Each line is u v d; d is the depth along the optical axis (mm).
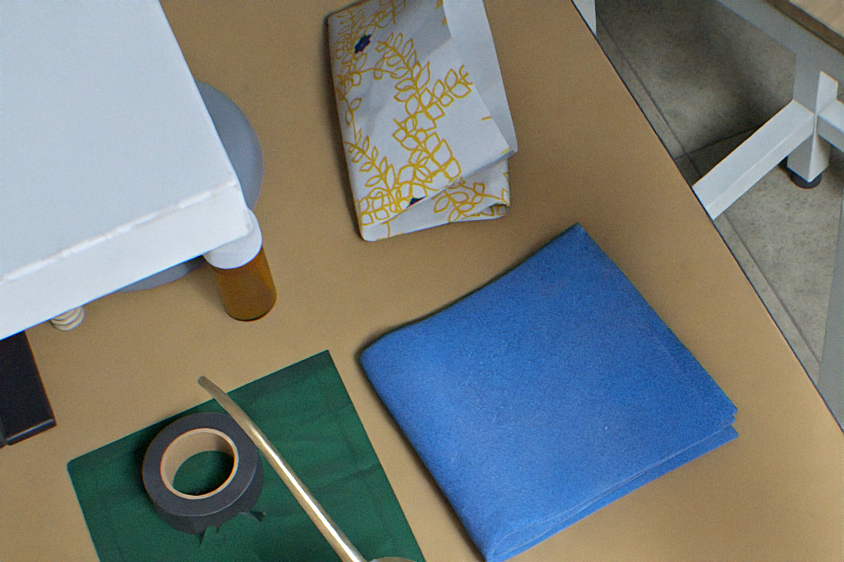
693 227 1001
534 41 1068
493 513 891
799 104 1905
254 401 950
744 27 2140
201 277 990
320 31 1075
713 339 966
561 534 913
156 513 920
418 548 909
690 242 997
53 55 378
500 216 1004
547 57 1062
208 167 362
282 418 945
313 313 977
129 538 913
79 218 357
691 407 931
